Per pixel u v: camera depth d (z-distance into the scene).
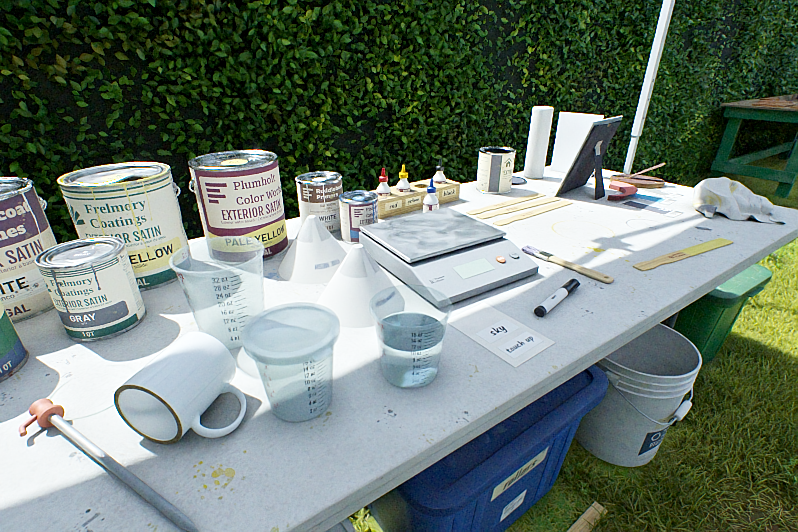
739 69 3.764
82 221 0.678
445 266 0.733
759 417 1.364
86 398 0.505
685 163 3.692
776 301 2.032
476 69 2.132
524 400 0.535
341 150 1.884
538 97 2.483
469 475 0.781
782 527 1.088
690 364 1.186
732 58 3.659
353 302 0.639
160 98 1.442
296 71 1.619
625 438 1.199
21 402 0.500
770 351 1.652
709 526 1.091
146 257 0.721
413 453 0.433
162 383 0.416
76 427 0.465
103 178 0.715
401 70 1.877
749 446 1.279
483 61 2.100
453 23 1.975
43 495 0.392
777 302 2.012
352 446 0.440
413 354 0.483
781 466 1.200
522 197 1.215
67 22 1.244
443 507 0.726
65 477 0.409
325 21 1.618
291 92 1.679
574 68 2.549
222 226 0.796
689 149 3.713
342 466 0.419
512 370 0.546
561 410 0.924
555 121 2.651
